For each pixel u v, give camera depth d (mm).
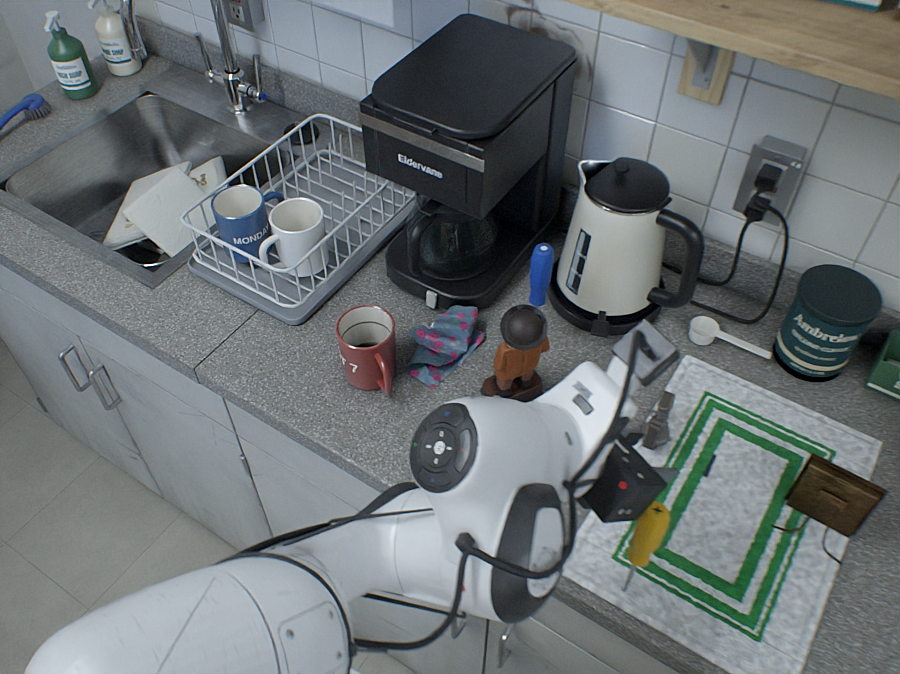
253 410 1153
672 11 833
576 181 1356
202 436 1465
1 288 1586
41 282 1321
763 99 1080
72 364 1644
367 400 1142
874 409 1126
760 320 1237
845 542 991
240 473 1479
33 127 1580
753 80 1072
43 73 2171
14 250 1349
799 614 932
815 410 1126
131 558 1961
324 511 1352
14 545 1985
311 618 465
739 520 1011
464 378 1166
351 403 1138
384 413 1127
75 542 1990
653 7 839
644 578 962
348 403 1138
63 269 1319
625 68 1167
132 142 1672
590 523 1010
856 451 1077
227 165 1657
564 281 1219
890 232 1100
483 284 1235
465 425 615
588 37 1168
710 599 945
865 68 760
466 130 999
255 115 1597
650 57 1134
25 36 2097
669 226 1087
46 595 1901
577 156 1319
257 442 1320
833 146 1067
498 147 1029
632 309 1198
